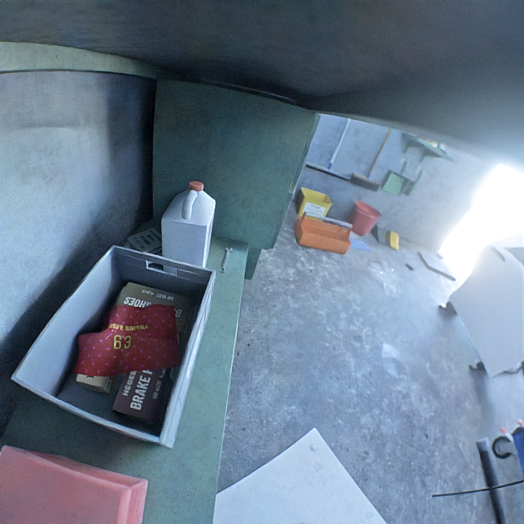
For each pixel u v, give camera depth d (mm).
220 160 738
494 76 62
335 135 1631
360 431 656
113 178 645
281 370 797
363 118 275
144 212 981
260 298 1052
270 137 675
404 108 167
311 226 1539
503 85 63
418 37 73
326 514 424
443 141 140
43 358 307
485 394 848
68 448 289
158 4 106
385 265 1630
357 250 1687
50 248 434
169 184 805
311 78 317
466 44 54
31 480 138
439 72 99
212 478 337
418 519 398
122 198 745
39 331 423
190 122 647
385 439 638
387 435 651
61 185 420
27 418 291
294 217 1824
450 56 73
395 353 973
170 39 217
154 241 736
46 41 161
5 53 121
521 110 58
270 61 273
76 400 357
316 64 219
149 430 368
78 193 494
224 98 594
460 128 104
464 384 887
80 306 420
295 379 781
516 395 859
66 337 378
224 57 308
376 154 1690
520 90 55
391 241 1971
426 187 1815
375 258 1671
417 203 1945
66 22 114
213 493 315
